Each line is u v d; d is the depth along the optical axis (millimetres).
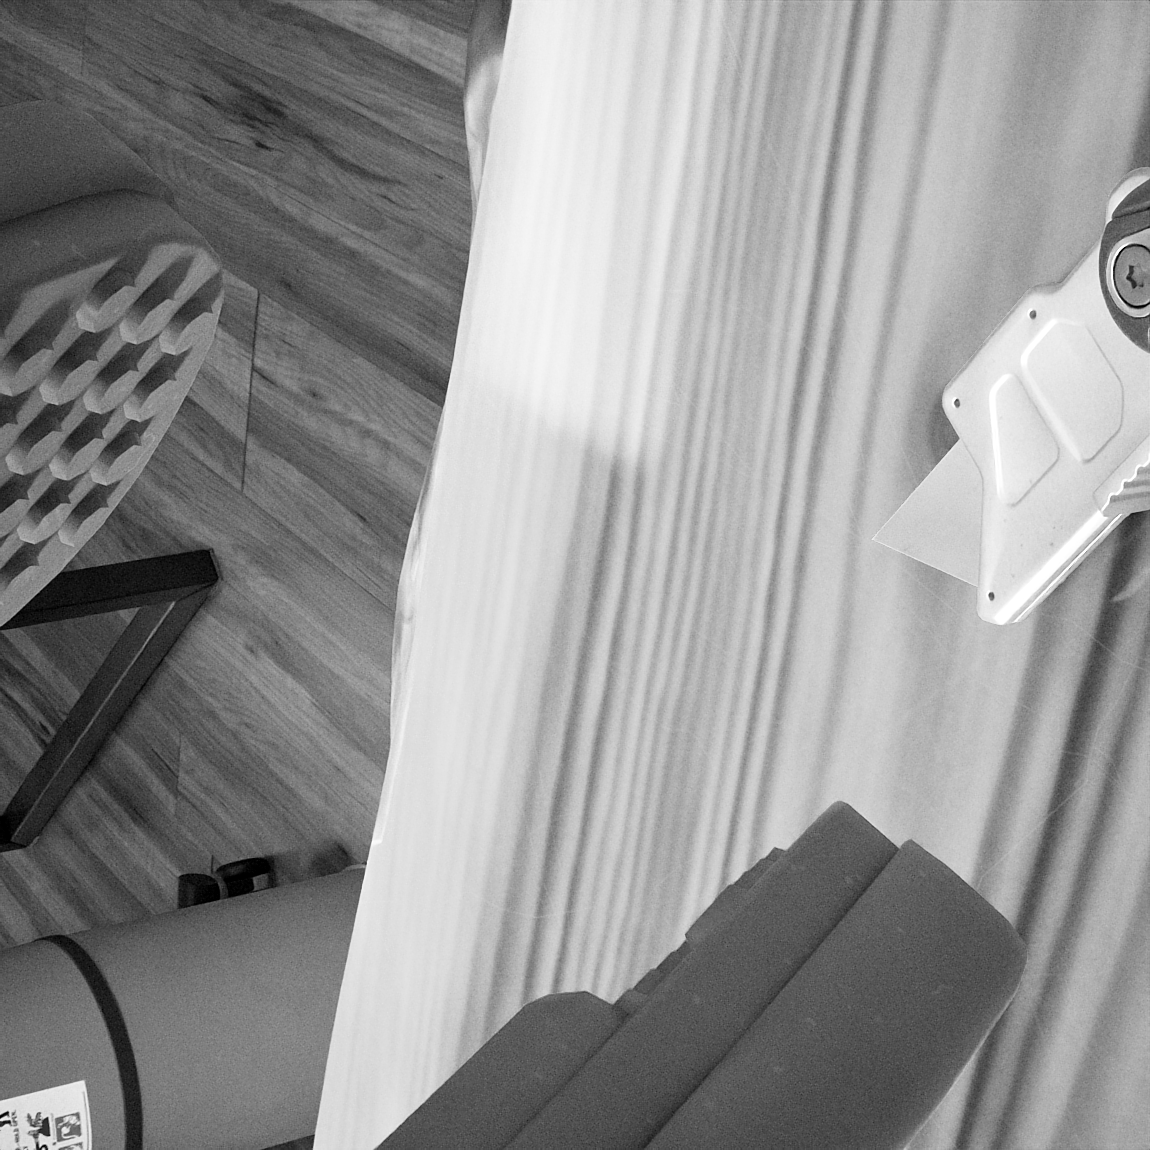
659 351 377
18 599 115
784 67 343
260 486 2131
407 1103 476
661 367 377
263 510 2132
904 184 327
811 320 346
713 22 355
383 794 467
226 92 2092
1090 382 286
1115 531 304
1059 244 305
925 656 336
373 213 1914
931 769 338
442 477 434
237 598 2197
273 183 2042
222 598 2222
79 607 2142
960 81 315
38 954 1761
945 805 337
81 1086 1701
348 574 2022
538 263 400
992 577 304
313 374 2027
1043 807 321
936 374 327
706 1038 81
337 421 2003
